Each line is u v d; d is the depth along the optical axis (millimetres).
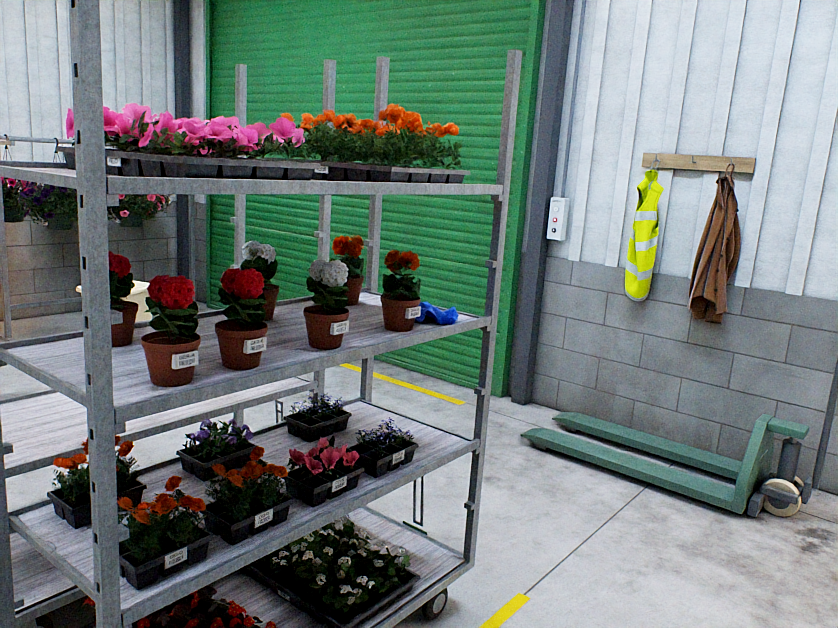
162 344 1492
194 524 1565
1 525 1663
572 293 4349
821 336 3504
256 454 1739
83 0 1081
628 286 4003
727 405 3841
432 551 2462
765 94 3538
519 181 4385
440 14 4665
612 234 4132
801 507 3395
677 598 2599
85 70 1103
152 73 6418
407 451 2101
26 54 5565
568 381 4450
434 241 4916
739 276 3712
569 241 4339
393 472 2067
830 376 3502
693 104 3765
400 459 2079
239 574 2257
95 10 1097
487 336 2251
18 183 5365
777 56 3462
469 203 4687
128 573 1458
